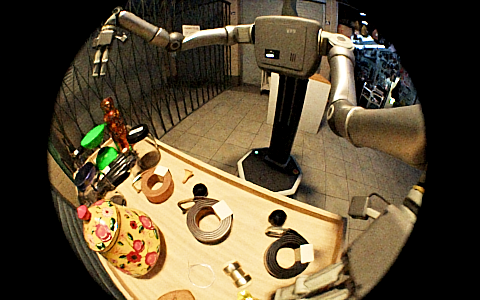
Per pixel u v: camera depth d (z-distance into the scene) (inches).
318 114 63.74
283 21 13.06
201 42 17.62
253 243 9.26
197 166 14.40
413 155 2.04
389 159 56.26
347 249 2.81
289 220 10.49
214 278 7.12
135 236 5.96
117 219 5.22
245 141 66.72
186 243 9.06
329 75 88.79
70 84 40.87
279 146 38.35
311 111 64.24
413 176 41.97
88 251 13.09
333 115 10.61
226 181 13.36
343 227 8.44
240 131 72.55
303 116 67.85
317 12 54.87
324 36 11.65
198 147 63.93
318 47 13.15
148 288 5.54
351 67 10.48
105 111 11.84
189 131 73.44
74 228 14.10
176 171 14.37
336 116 9.99
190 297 5.52
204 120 81.25
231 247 9.05
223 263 8.08
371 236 2.19
